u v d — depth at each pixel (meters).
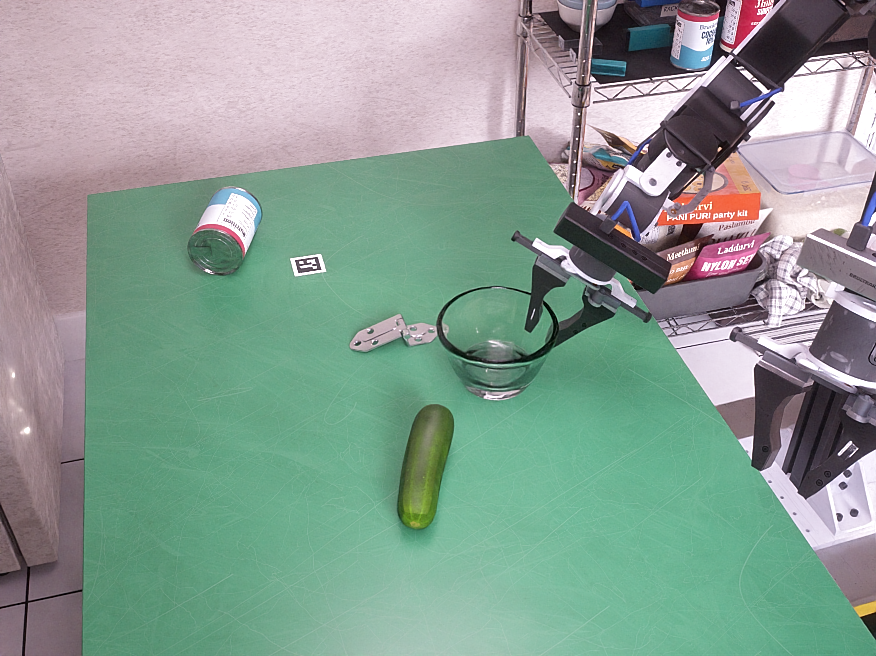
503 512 1.030
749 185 2.094
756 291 2.288
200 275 1.348
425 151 1.603
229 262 1.335
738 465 1.080
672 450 1.097
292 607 0.943
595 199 2.067
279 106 2.075
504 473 1.072
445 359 1.214
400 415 1.140
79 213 2.107
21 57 1.878
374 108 2.135
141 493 1.052
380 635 0.919
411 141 2.208
